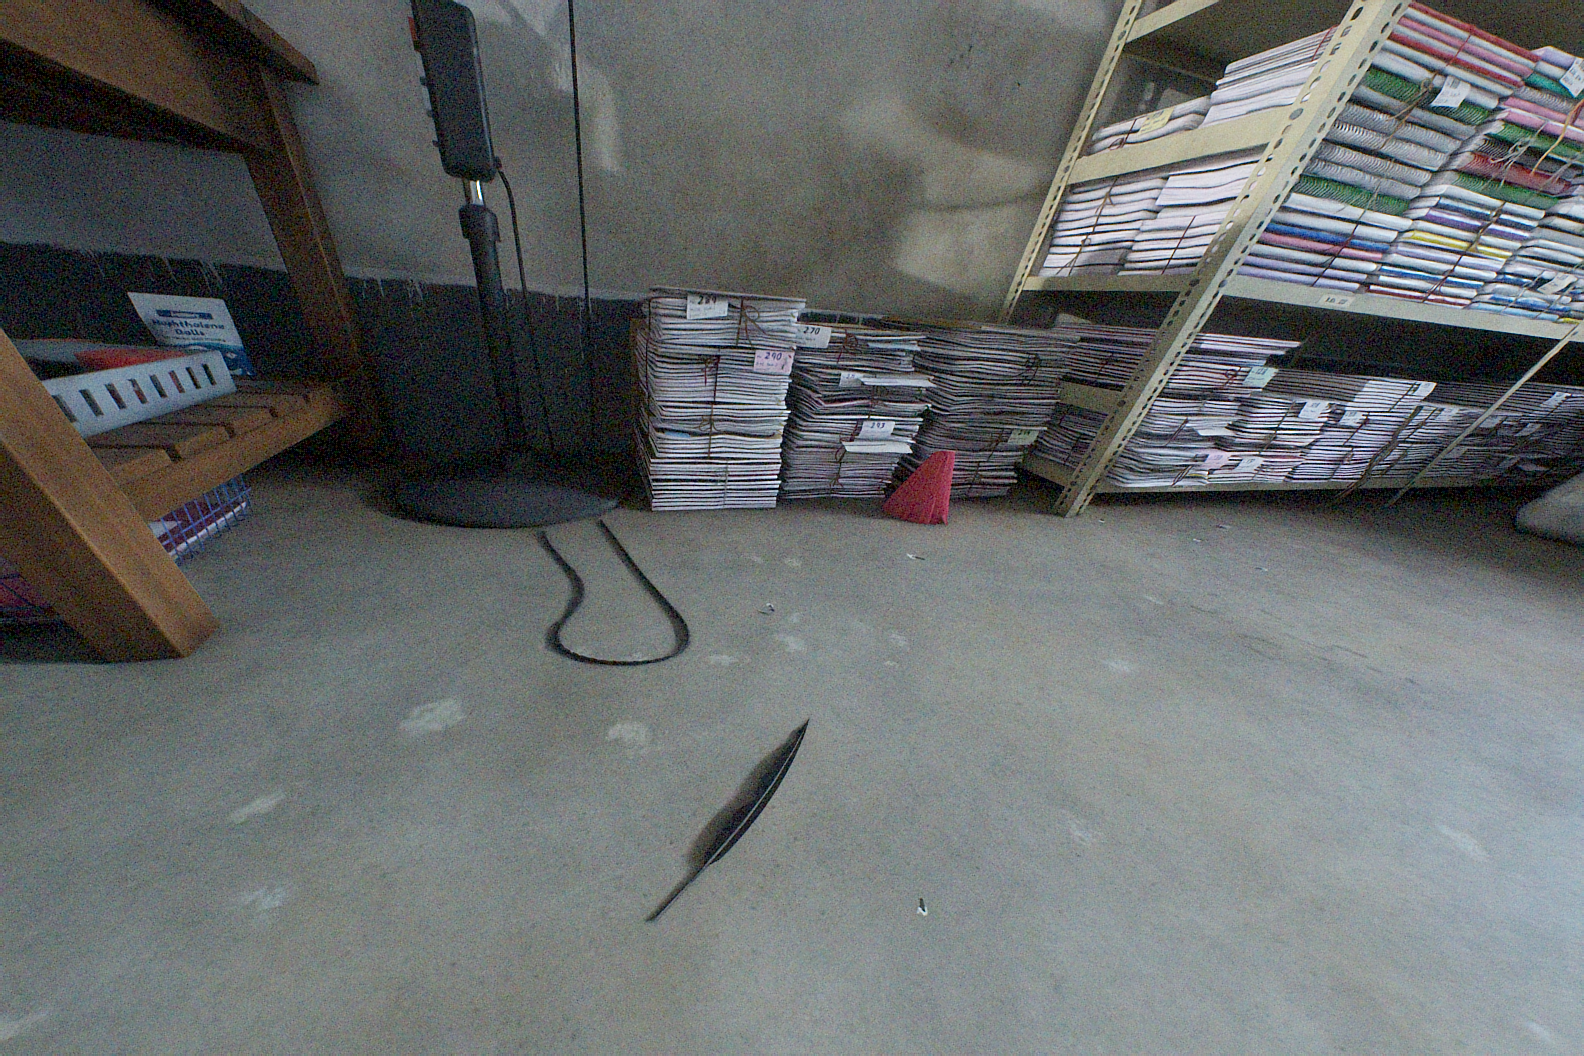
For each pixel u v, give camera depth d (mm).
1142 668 620
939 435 1060
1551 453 1457
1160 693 579
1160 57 976
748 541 853
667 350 751
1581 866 420
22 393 369
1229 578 883
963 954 323
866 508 1045
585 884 342
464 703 477
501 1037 269
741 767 438
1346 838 425
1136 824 420
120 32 493
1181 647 670
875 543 890
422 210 888
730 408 866
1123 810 432
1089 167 999
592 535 823
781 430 923
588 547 784
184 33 575
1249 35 910
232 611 571
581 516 866
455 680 503
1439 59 687
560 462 1041
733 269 1066
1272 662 656
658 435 853
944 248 1143
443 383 1069
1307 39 725
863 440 966
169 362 621
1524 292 1019
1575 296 1091
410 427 1108
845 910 341
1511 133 784
